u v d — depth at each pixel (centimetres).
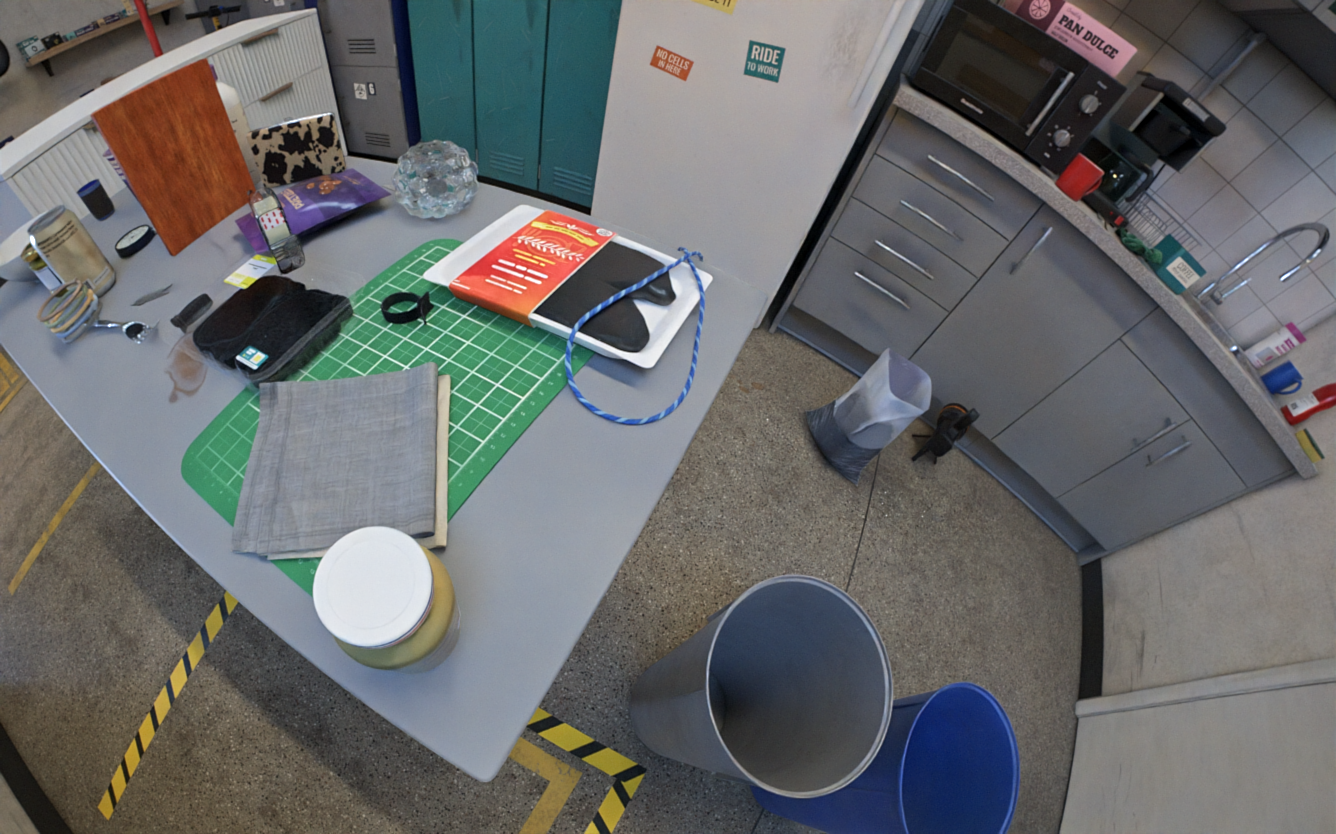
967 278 89.8
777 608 66.7
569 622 29.5
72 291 33.8
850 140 75.2
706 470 122.6
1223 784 49.1
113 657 89.9
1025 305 83.5
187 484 30.5
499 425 33.9
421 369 33.0
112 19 99.5
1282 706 41.9
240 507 29.5
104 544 99.9
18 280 36.4
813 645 67.6
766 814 92.6
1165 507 86.5
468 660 28.1
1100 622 110.2
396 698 26.9
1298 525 46.7
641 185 115.9
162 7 112.5
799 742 66.7
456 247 41.8
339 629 18.7
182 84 27.4
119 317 37.1
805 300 128.5
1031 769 98.5
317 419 32.0
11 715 78.5
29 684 82.7
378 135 150.2
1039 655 112.5
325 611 18.9
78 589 94.4
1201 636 68.8
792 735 70.2
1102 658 103.8
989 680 108.0
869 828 53.9
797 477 125.0
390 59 114.6
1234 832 42.2
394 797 88.3
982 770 55.3
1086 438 95.7
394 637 18.9
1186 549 81.2
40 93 100.0
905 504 126.4
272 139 40.4
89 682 86.5
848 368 145.4
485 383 35.3
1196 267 45.6
